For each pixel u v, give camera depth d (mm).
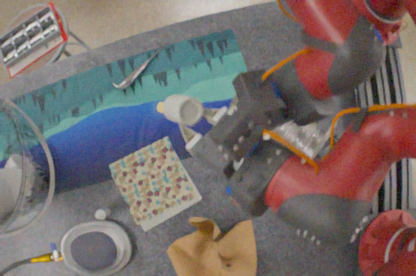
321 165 377
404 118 320
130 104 801
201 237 708
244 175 417
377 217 706
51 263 739
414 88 1816
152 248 750
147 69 815
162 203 763
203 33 831
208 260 724
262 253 748
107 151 784
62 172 775
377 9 683
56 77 813
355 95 796
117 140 788
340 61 376
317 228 345
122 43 827
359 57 359
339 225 331
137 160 777
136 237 753
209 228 725
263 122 396
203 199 768
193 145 497
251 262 711
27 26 1160
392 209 722
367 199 342
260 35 831
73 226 739
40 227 753
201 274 719
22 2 1903
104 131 791
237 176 419
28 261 720
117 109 799
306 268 741
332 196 340
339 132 793
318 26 381
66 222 757
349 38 357
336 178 351
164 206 762
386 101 766
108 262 720
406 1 482
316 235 351
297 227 369
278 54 823
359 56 358
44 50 1147
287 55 823
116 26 1862
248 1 1890
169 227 758
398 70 780
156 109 799
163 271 741
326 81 408
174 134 790
